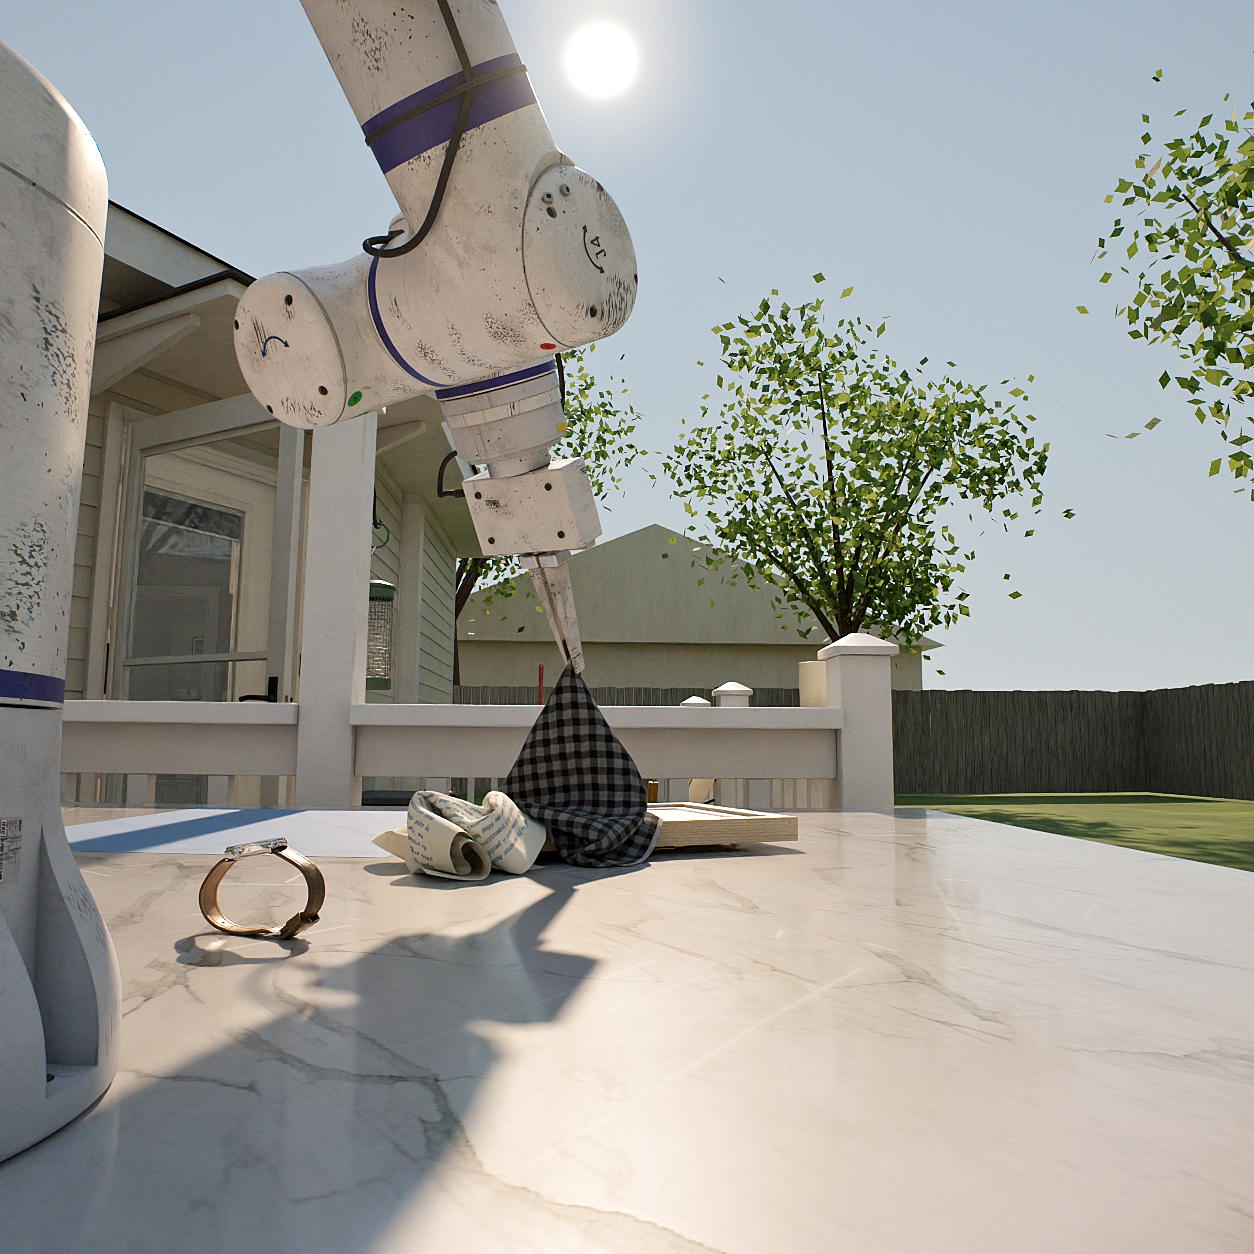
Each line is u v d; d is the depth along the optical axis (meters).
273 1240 0.176
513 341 0.542
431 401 3.954
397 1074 0.269
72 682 3.272
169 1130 0.225
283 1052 0.286
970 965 0.406
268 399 0.603
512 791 0.840
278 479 3.060
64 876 0.251
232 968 0.391
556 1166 0.211
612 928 0.490
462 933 0.473
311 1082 0.261
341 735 1.511
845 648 1.563
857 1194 0.197
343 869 0.703
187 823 1.058
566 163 0.524
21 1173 0.198
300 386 0.583
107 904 0.534
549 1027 0.317
